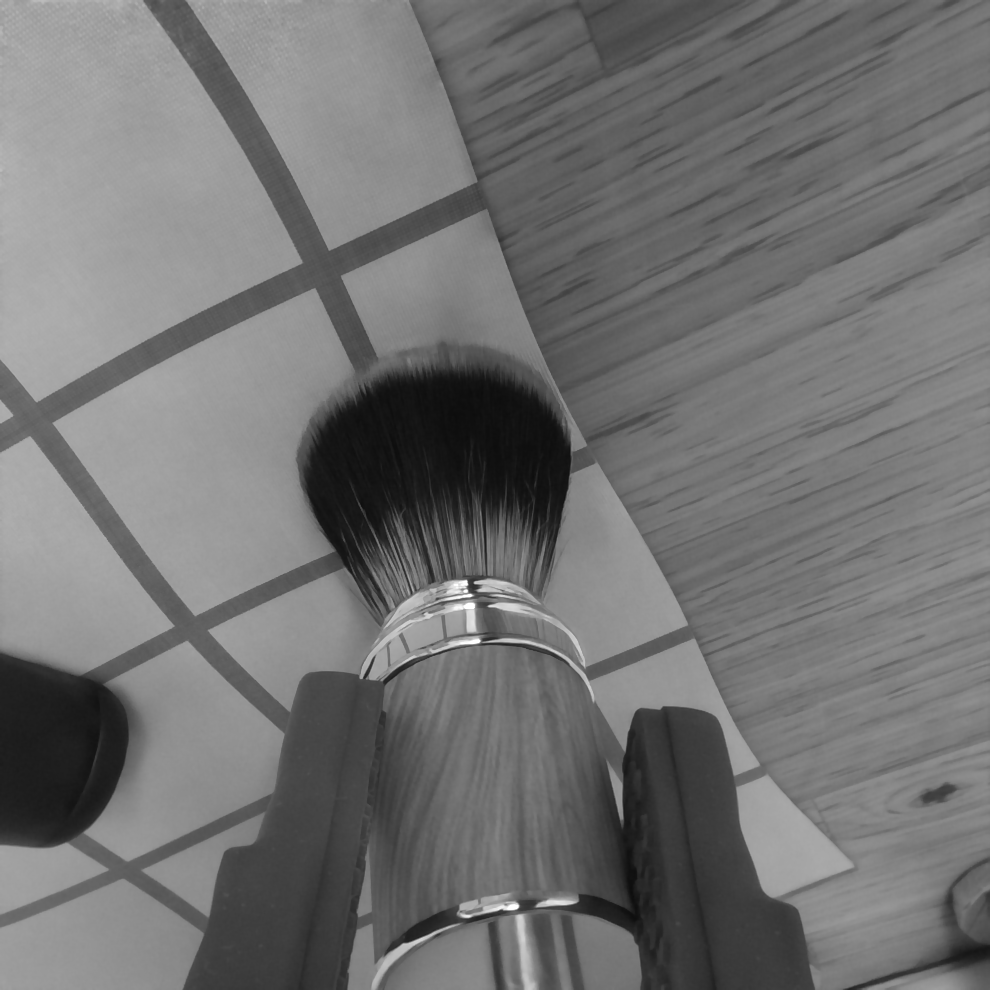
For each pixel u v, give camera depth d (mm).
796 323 237
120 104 194
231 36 189
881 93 209
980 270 234
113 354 223
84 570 255
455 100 201
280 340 224
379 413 214
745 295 231
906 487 269
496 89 200
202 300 217
